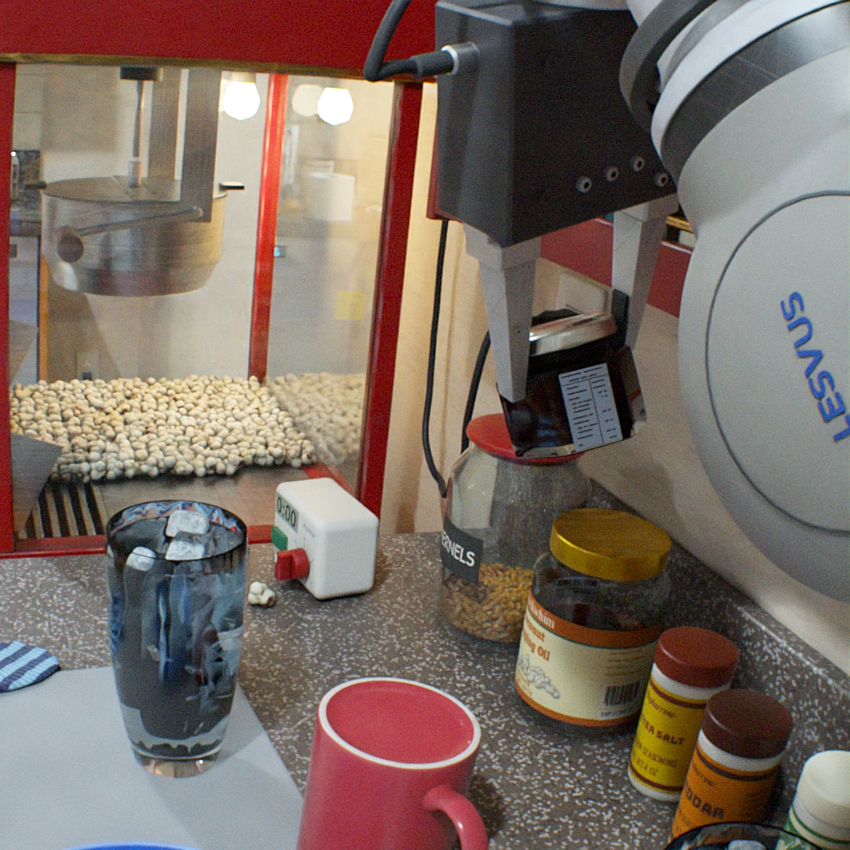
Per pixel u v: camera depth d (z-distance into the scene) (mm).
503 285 435
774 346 145
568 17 367
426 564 899
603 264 597
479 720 687
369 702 523
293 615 795
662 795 611
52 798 557
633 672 657
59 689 659
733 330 154
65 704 644
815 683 585
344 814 485
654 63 169
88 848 478
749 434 153
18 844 516
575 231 623
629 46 171
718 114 157
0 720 617
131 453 1113
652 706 607
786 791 606
